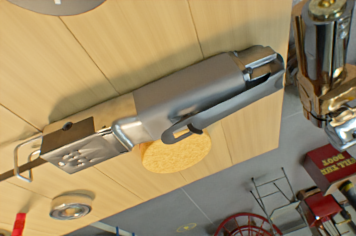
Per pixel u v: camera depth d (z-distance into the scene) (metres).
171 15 0.152
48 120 0.189
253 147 0.332
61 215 0.289
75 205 0.281
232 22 0.169
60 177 0.253
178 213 3.010
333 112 1.300
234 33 0.177
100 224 2.540
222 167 0.353
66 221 0.339
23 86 0.160
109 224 2.615
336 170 2.469
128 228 2.895
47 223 0.326
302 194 3.868
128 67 0.173
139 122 0.165
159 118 0.166
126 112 0.168
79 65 0.160
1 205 0.261
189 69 0.178
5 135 0.188
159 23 0.154
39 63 0.151
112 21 0.144
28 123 0.186
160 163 0.242
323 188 2.637
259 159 2.448
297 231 2.623
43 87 0.165
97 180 0.279
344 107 1.282
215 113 0.167
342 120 1.259
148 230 3.187
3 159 0.207
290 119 1.995
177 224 3.364
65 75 0.163
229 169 2.420
